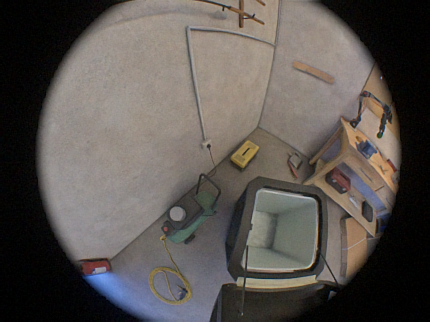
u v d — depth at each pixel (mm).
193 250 836
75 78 104
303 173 1299
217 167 1438
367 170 392
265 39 640
